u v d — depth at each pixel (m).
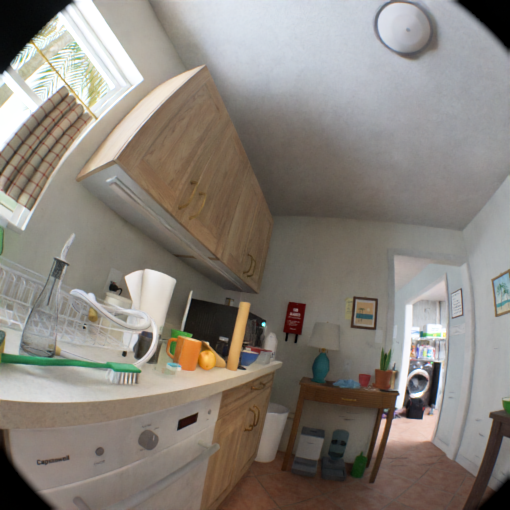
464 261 1.587
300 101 1.080
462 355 1.428
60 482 0.093
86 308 0.572
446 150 1.020
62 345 0.306
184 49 0.786
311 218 2.283
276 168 1.715
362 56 0.698
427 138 1.013
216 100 0.817
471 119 0.718
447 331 1.817
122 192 0.556
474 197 1.251
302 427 1.446
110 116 0.603
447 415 1.325
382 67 0.716
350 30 0.580
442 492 0.546
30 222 0.400
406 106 0.878
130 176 0.509
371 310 1.729
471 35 0.288
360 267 1.925
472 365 1.205
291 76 0.926
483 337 1.166
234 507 0.654
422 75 0.654
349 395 1.250
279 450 1.442
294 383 1.677
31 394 0.112
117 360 0.400
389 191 1.613
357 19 0.511
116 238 0.775
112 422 0.217
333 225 2.177
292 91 1.023
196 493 0.408
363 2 0.413
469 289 1.483
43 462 0.087
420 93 0.759
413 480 0.802
